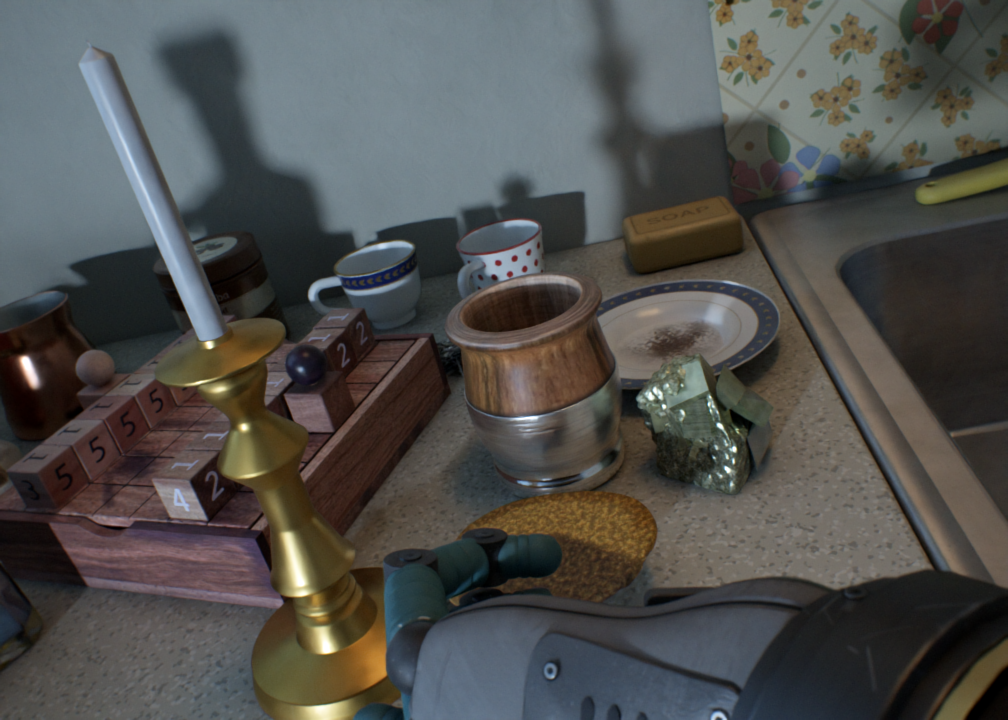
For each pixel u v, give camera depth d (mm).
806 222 728
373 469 529
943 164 747
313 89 740
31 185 789
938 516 410
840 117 729
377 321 728
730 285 615
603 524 412
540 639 166
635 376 543
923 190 700
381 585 433
